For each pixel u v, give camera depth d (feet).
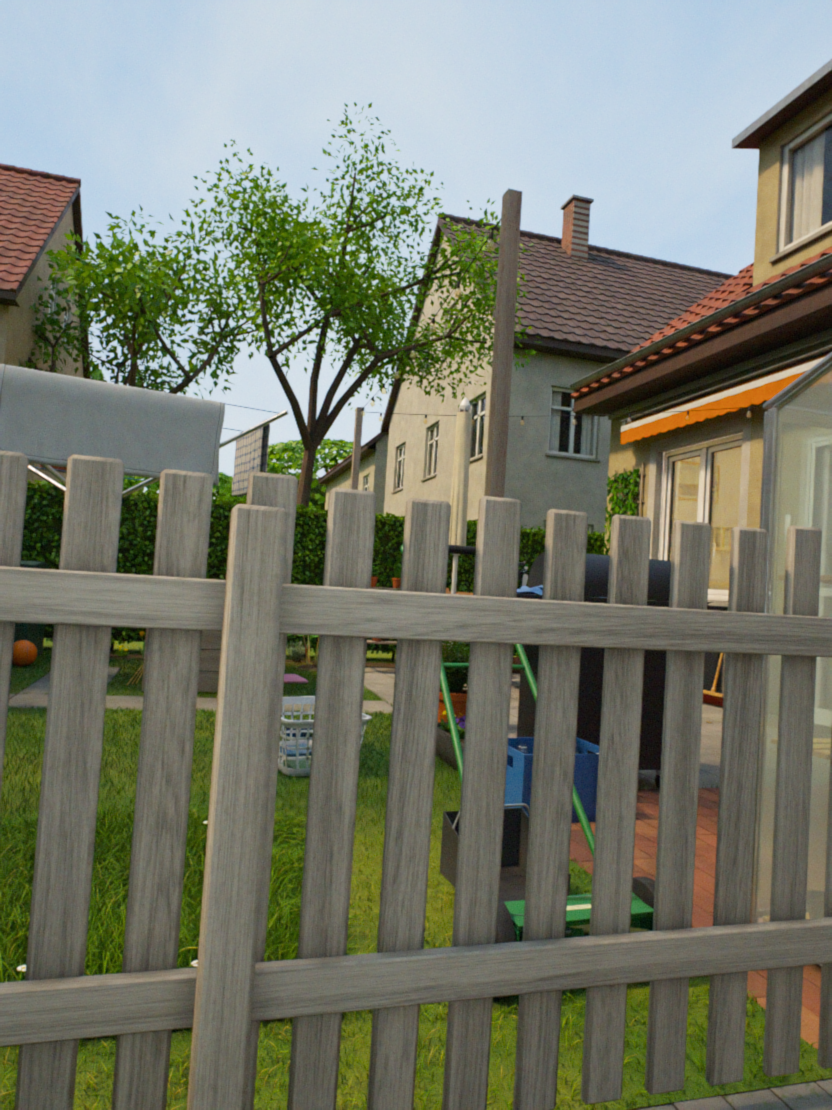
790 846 4.258
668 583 11.188
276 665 3.173
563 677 3.874
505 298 10.705
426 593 3.596
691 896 4.066
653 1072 3.979
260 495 3.454
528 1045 3.778
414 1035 3.611
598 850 3.925
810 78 22.447
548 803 3.836
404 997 3.520
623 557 3.988
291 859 7.138
